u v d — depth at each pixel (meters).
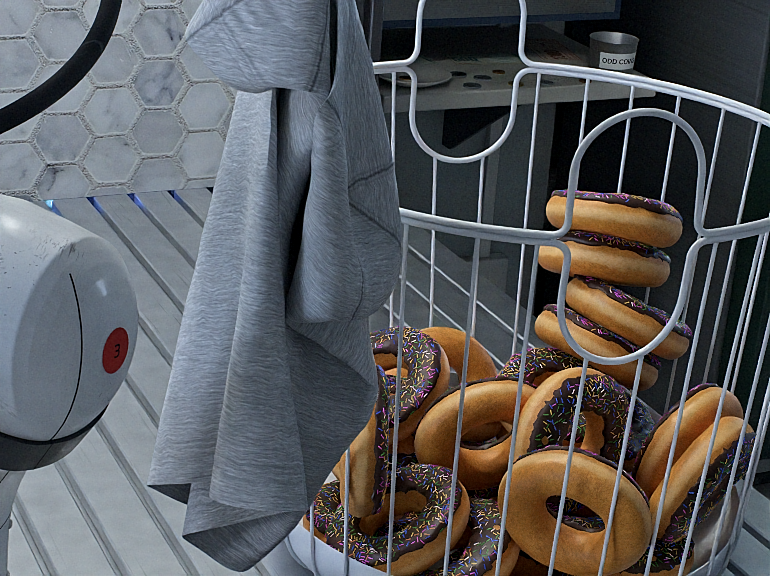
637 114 0.963
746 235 1.026
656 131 3.001
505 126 2.892
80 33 1.870
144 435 1.413
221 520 0.970
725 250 2.848
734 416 1.258
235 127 0.913
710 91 2.842
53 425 0.733
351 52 0.874
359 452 1.109
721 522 1.157
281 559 1.247
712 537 1.283
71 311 0.716
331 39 0.882
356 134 0.891
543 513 1.133
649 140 3.024
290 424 0.907
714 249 1.019
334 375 0.965
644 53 3.012
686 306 1.346
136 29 1.896
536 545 1.136
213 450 0.960
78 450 1.381
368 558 1.139
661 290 3.037
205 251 0.941
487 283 1.781
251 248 0.880
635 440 1.319
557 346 1.306
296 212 0.907
